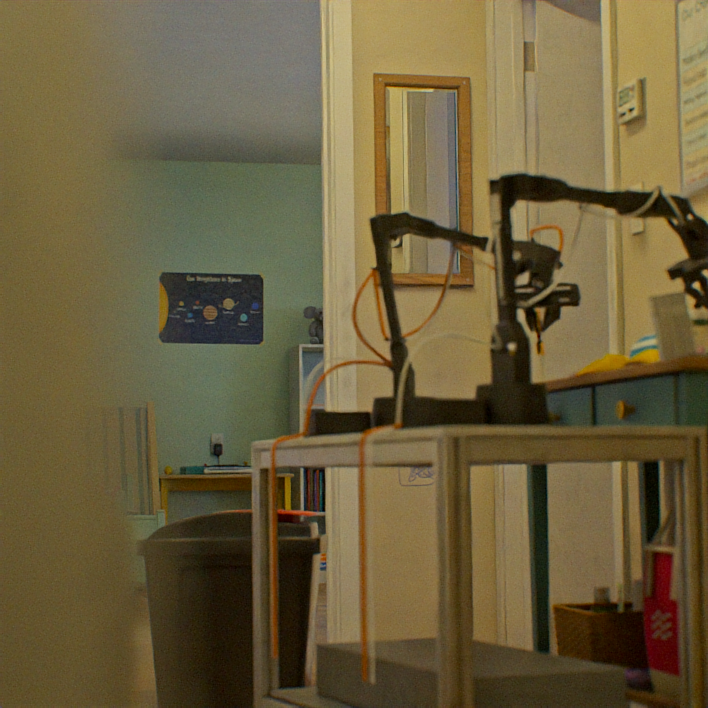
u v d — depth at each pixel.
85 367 0.207
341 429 3.345
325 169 5.009
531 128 5.060
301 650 3.937
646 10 3.954
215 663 3.963
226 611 3.964
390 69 5.024
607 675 2.899
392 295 3.420
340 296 4.924
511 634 4.932
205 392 9.888
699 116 3.648
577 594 4.911
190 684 3.966
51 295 0.208
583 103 5.007
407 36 5.044
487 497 4.996
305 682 3.956
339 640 4.865
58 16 0.236
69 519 0.197
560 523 4.932
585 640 3.533
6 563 0.190
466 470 2.681
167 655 3.954
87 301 0.212
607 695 2.896
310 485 9.742
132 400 0.223
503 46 5.059
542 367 5.020
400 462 2.836
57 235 0.213
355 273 4.955
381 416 3.374
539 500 3.734
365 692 3.182
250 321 9.979
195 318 9.906
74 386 0.204
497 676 2.823
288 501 9.630
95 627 0.196
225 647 3.963
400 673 3.033
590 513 4.922
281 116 8.782
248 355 9.962
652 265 3.915
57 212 0.214
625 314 4.070
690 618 2.817
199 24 6.996
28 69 0.224
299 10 6.808
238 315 9.965
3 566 0.189
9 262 0.206
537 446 2.733
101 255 0.219
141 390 9.804
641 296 3.977
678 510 2.855
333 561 4.913
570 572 4.918
